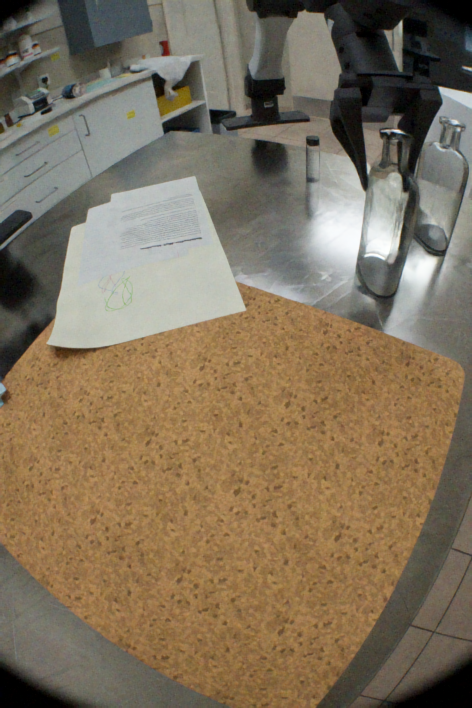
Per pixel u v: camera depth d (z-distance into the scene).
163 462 0.291
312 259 0.423
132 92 1.645
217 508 0.263
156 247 0.461
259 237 0.457
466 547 0.876
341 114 0.248
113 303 0.407
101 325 0.389
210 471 0.283
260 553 0.238
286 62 2.690
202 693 0.165
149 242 0.470
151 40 1.942
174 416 0.316
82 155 1.621
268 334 0.358
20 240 0.544
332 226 0.459
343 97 0.224
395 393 0.304
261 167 0.580
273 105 0.681
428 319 0.353
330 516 0.249
